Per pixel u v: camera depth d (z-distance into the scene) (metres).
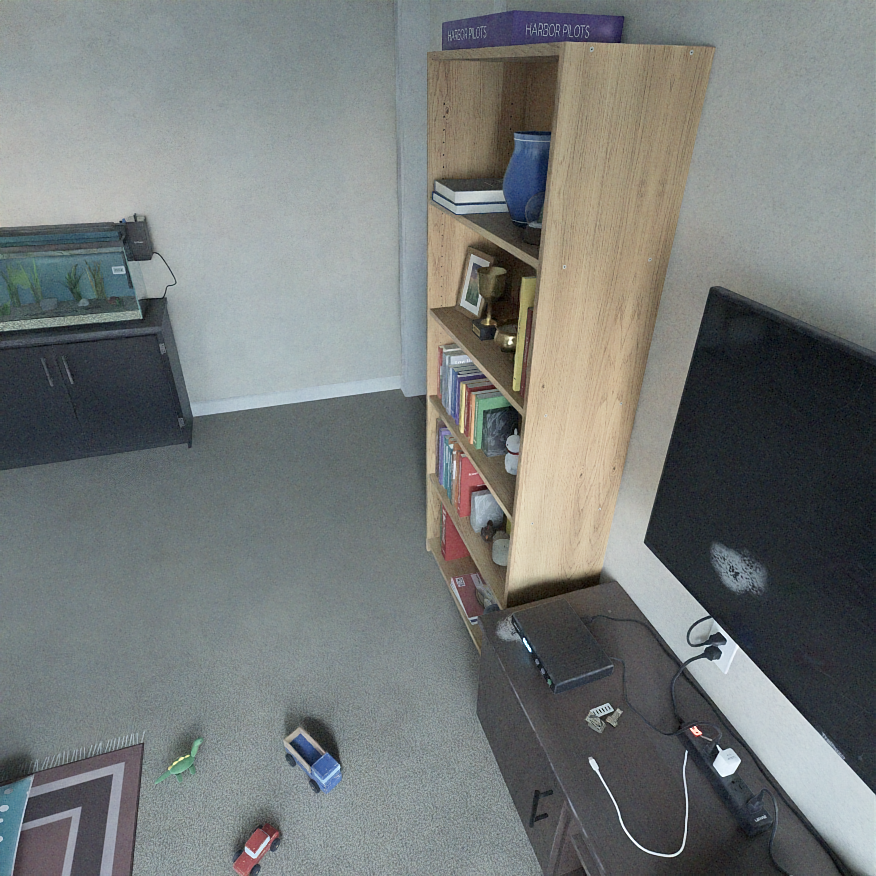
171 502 2.745
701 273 1.168
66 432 2.853
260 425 3.350
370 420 3.417
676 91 1.063
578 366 1.311
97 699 1.885
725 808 1.137
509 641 1.464
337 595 2.274
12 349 2.594
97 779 1.668
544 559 1.613
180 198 2.854
